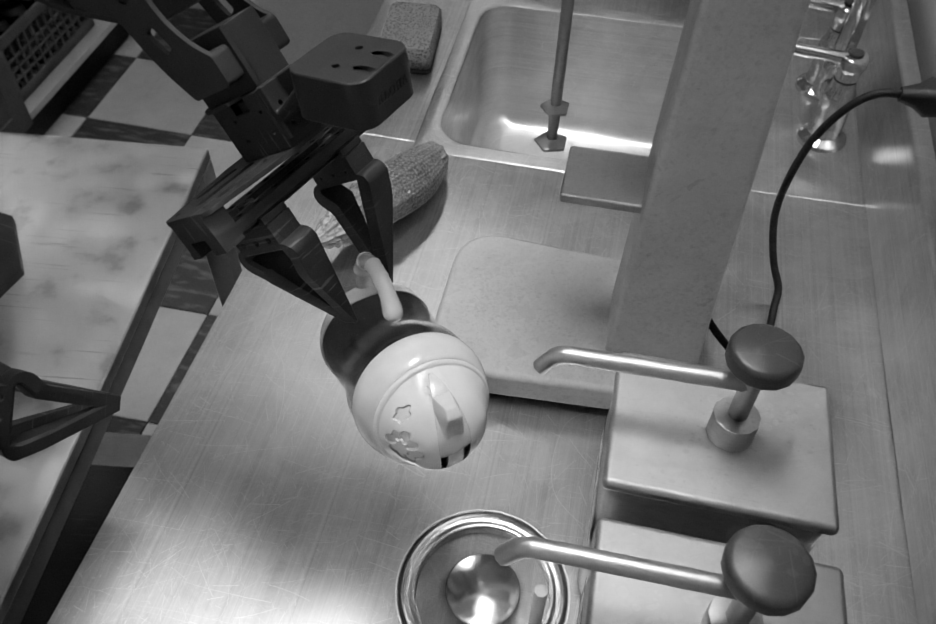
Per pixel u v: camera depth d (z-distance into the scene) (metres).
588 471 0.720
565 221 0.916
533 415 0.754
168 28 0.437
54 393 0.546
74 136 2.412
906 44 0.940
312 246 0.484
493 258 0.822
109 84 2.570
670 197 0.608
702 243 0.634
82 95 2.532
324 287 0.500
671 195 0.606
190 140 2.416
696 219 0.618
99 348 0.842
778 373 0.459
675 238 0.635
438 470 0.717
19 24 2.232
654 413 0.542
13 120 2.178
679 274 0.662
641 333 0.722
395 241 0.891
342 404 0.758
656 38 1.180
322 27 2.398
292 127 0.462
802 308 0.843
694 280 0.664
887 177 0.883
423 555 0.658
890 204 0.859
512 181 0.956
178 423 0.742
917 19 1.000
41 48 2.432
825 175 0.971
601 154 0.670
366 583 0.654
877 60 0.996
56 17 2.368
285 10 2.342
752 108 0.543
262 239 0.480
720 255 0.639
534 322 0.771
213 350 0.794
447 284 0.801
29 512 0.730
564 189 0.643
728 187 0.592
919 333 0.731
